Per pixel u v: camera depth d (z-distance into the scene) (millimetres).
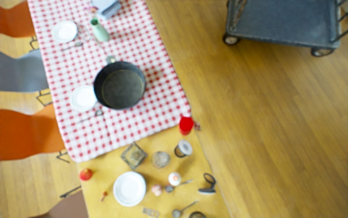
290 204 1690
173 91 1204
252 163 1783
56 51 1290
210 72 2032
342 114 1898
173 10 2245
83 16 1370
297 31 1817
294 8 1885
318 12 1869
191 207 1037
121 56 1282
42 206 1705
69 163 1799
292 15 1864
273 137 1845
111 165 1099
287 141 1834
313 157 1793
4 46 2135
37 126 1453
